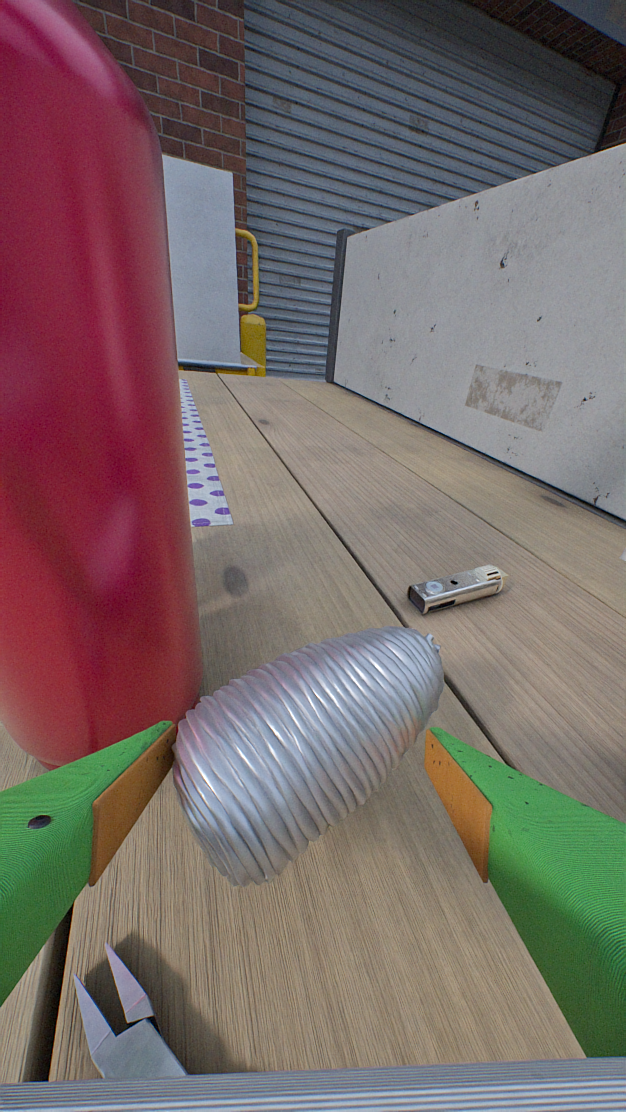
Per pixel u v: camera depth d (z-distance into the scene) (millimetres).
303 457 586
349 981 123
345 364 1242
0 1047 105
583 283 518
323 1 2299
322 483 501
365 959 128
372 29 2431
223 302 1375
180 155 2173
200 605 269
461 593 292
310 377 3428
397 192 2921
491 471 645
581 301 523
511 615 302
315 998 119
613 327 489
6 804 71
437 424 838
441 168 2944
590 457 534
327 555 347
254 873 91
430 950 132
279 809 93
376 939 132
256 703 107
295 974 123
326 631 262
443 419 818
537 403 603
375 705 113
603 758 203
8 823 65
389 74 2568
